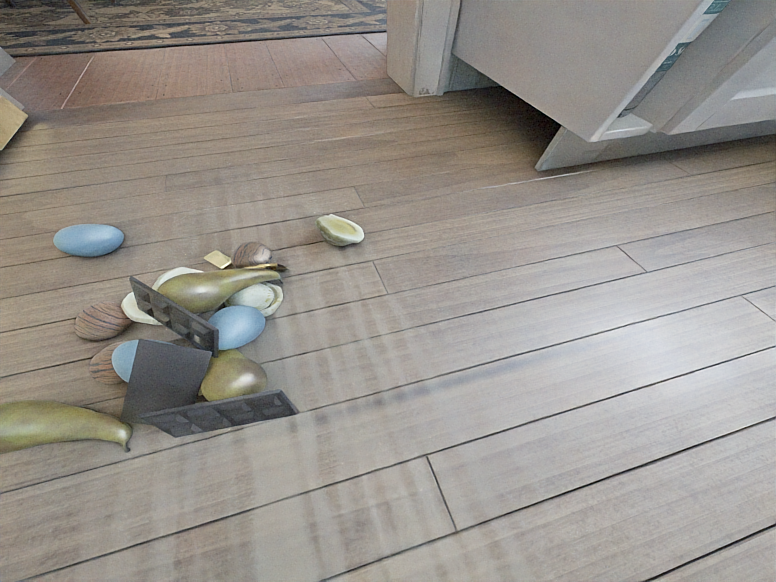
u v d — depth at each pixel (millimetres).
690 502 255
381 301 377
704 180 541
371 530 242
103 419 271
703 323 361
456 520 247
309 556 233
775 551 236
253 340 343
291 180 531
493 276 403
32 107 696
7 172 539
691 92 399
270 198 500
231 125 651
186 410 251
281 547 236
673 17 302
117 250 426
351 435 284
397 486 260
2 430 237
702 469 270
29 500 252
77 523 243
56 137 615
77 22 1102
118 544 236
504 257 423
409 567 229
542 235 451
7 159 564
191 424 267
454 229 458
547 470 268
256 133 631
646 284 396
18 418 246
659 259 423
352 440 282
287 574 226
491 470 268
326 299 378
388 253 426
